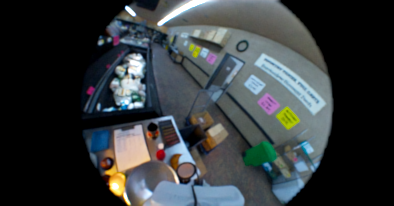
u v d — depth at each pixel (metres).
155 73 2.568
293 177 0.974
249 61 2.007
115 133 0.317
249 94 2.171
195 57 3.905
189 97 2.590
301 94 1.135
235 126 2.621
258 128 2.017
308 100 1.018
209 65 3.229
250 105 2.182
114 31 0.394
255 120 2.096
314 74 0.837
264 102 1.866
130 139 0.361
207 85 3.494
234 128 2.611
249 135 2.254
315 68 0.790
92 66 0.305
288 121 1.411
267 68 1.667
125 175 0.191
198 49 3.657
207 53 3.227
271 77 1.642
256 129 2.080
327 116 0.671
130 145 0.338
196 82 3.988
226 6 1.172
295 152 1.208
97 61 0.366
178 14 2.758
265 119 1.873
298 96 1.194
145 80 1.192
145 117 0.587
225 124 2.511
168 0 1.529
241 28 1.849
